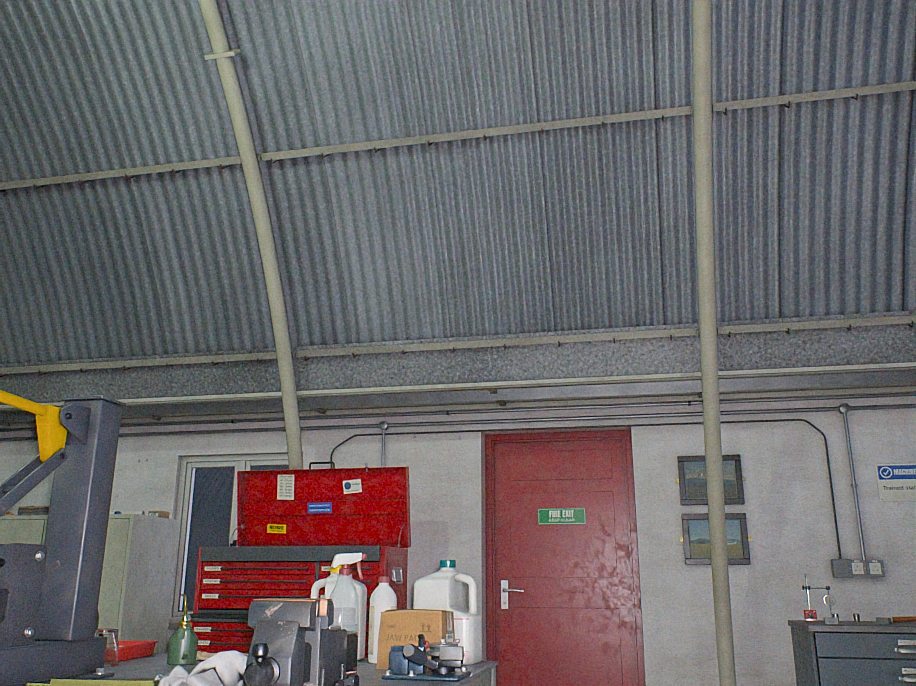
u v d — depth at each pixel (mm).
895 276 4215
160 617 4967
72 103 4647
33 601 1766
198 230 4834
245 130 4395
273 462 5434
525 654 4890
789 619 4472
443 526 5017
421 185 4518
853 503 4565
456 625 2259
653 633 4598
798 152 4123
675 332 4402
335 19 4191
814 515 4591
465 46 4165
